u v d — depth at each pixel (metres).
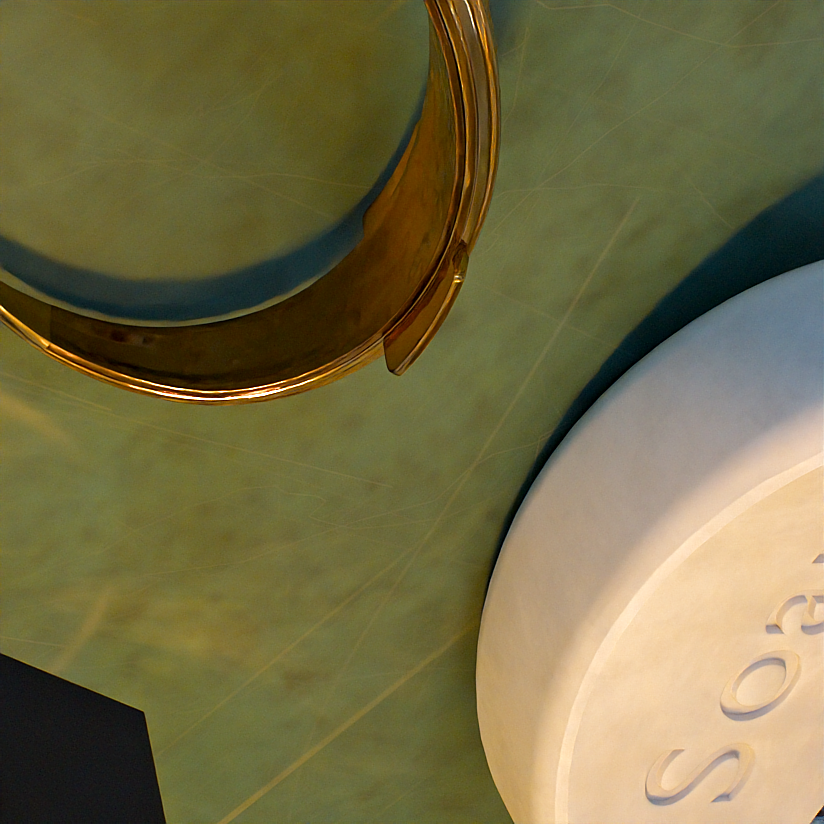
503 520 0.194
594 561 0.175
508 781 0.197
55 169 0.143
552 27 0.152
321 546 0.186
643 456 0.172
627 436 0.175
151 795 0.074
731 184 0.172
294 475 0.177
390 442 0.179
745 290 0.174
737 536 0.167
